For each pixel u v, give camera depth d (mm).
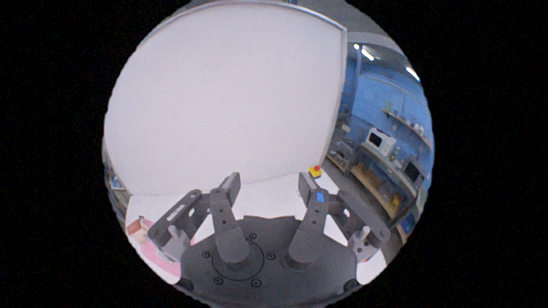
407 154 896
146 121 307
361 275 159
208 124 426
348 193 73
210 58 290
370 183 1423
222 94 381
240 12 204
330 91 495
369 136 1352
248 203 577
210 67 310
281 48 334
